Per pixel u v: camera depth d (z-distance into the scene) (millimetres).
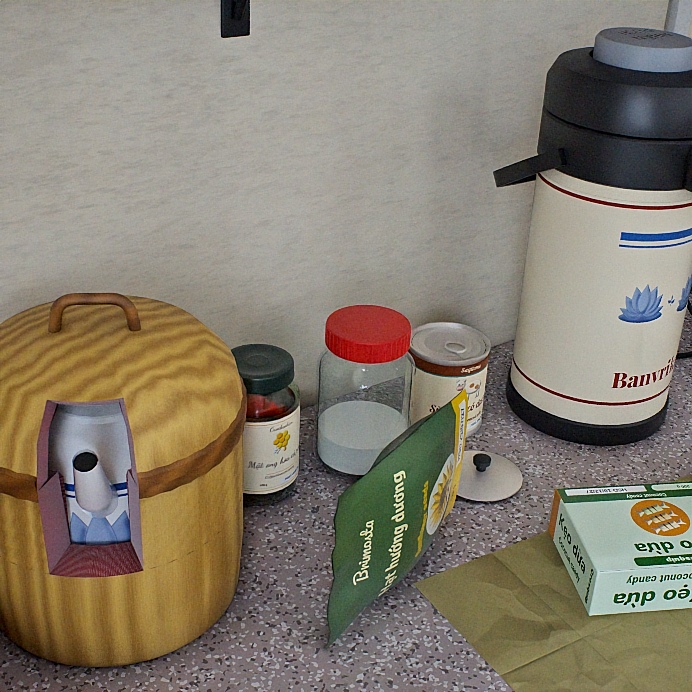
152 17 761
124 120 782
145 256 842
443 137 972
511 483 890
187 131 817
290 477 860
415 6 892
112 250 823
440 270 1044
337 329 856
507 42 968
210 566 697
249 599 762
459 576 793
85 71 749
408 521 731
